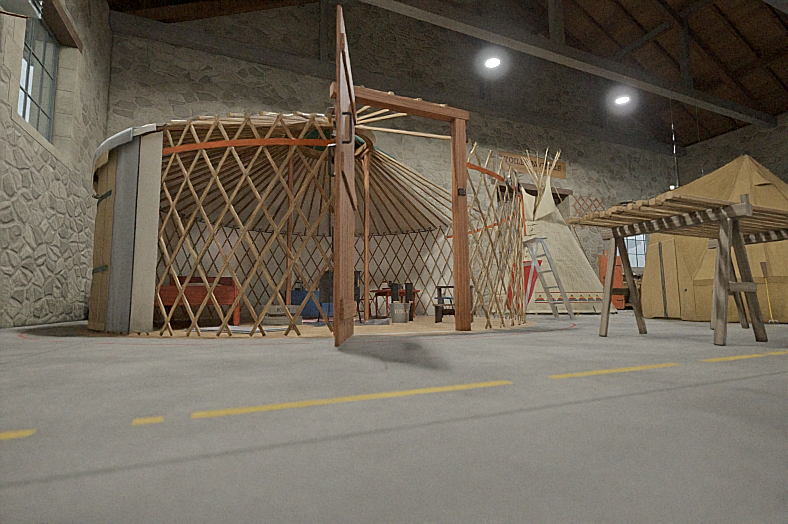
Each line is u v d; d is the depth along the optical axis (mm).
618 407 830
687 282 4516
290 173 5209
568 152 12439
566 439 637
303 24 9329
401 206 6984
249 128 4267
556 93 12486
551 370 1295
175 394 989
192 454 587
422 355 1704
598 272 12444
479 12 11292
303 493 462
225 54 8404
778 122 11987
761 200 4522
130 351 1955
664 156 14393
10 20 4196
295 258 2816
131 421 759
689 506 425
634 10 11317
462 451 589
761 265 4013
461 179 3298
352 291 2659
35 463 558
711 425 703
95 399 942
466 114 3379
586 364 1415
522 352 1779
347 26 9785
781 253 4011
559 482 485
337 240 1924
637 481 485
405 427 707
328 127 4950
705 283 4297
